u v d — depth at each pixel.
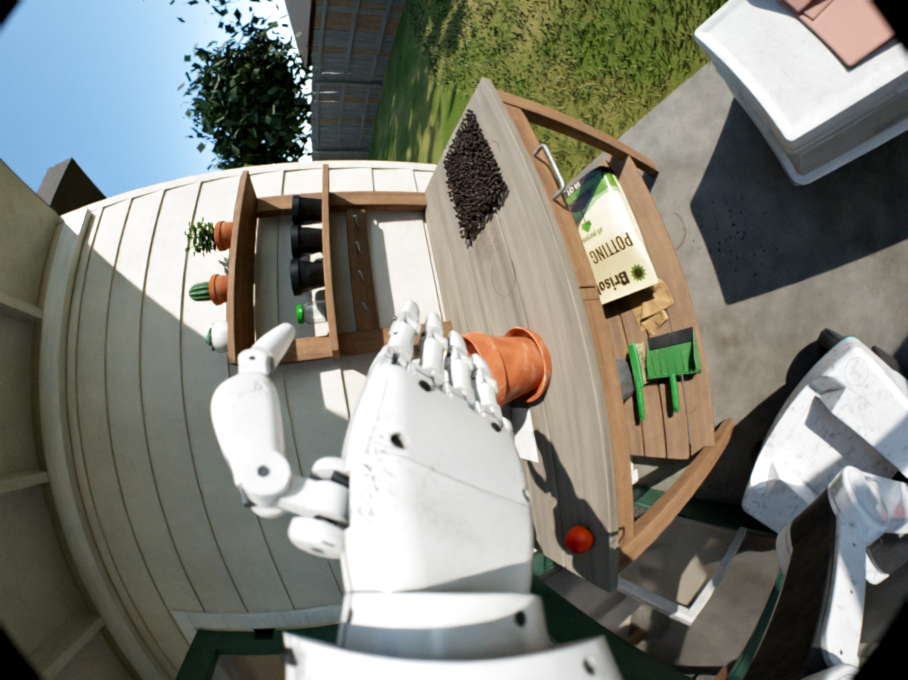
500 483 0.088
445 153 0.792
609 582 0.339
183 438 0.579
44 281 0.382
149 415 0.549
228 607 0.459
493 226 0.618
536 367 0.496
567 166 1.367
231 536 0.558
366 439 0.076
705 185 0.708
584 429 0.427
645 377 0.873
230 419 0.068
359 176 0.985
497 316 0.654
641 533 0.413
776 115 0.230
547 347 0.504
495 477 0.089
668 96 0.704
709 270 0.775
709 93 0.540
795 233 0.427
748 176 0.536
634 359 0.861
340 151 7.185
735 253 0.661
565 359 0.462
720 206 0.675
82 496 0.332
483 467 0.090
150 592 0.342
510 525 0.074
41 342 0.335
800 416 0.325
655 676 0.198
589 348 0.419
